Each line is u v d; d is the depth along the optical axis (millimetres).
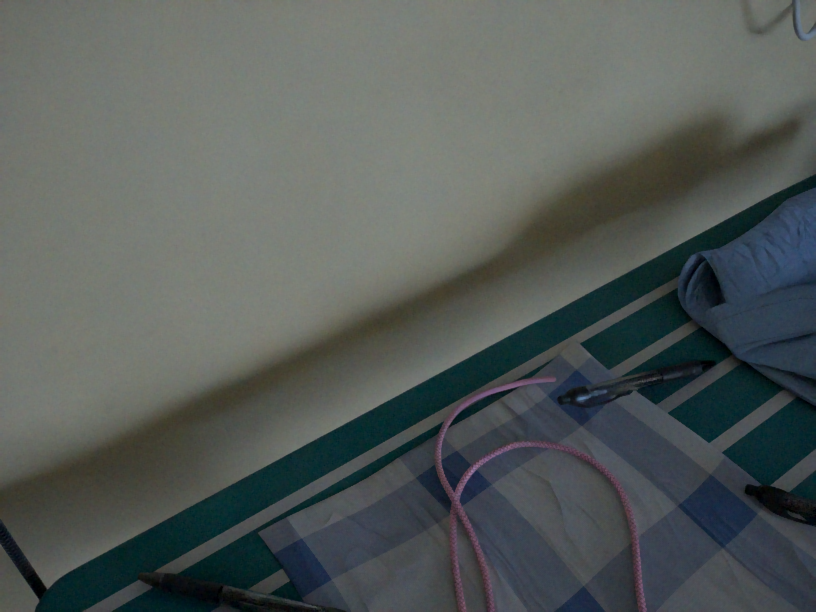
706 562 427
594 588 418
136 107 441
